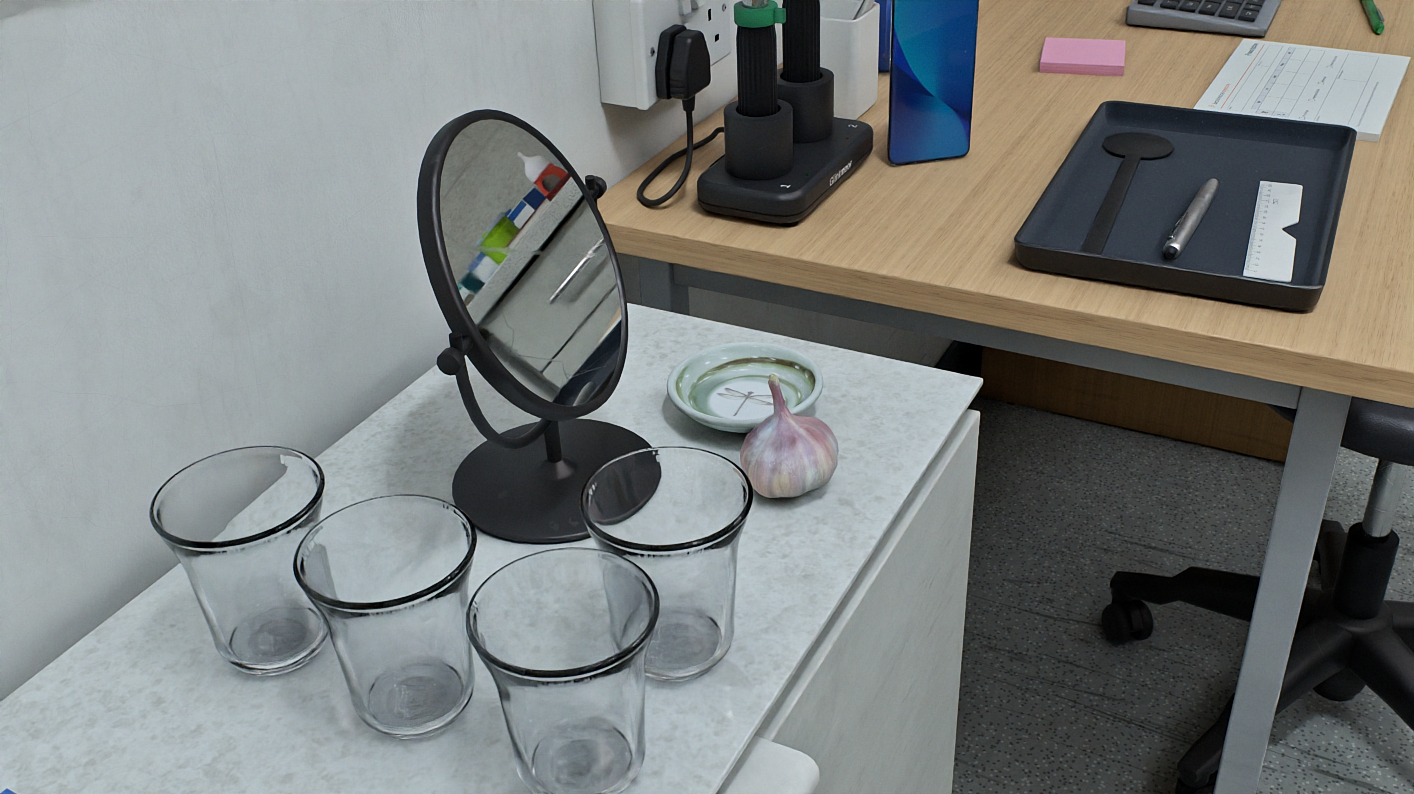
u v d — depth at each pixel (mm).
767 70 1014
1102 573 1809
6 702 673
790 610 705
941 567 895
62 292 675
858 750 809
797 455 761
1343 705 1592
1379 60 1269
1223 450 2033
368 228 867
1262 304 898
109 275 698
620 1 1027
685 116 1211
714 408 855
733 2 1246
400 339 920
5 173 633
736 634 691
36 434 679
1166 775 1515
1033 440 2077
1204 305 908
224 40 731
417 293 926
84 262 682
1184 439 2050
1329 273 938
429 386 909
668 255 1048
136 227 706
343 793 614
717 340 944
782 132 1032
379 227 876
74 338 687
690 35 1050
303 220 814
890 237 1016
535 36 983
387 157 869
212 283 761
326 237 834
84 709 666
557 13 1002
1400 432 1206
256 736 646
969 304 947
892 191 1086
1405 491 1930
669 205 1082
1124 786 1505
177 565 759
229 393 790
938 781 1032
